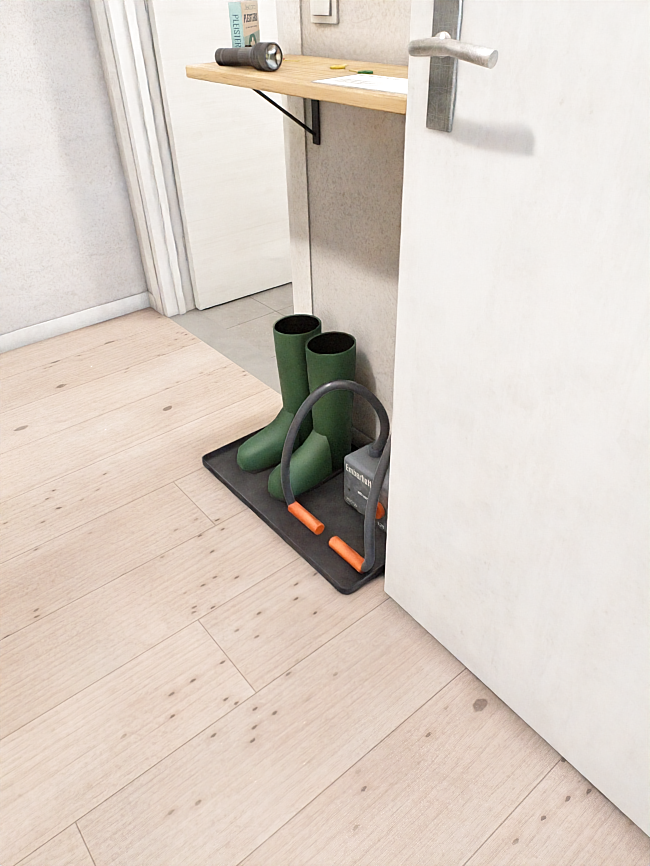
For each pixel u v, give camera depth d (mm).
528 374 814
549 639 982
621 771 964
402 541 1227
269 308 2562
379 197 1337
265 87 1081
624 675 881
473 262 816
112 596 1385
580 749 1025
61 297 2362
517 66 666
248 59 1143
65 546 1512
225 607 1354
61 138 2121
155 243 2342
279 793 1043
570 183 668
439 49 659
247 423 1908
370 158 1312
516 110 686
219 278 2530
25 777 1075
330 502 1608
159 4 1949
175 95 2102
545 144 674
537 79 654
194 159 2242
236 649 1269
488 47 685
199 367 2189
